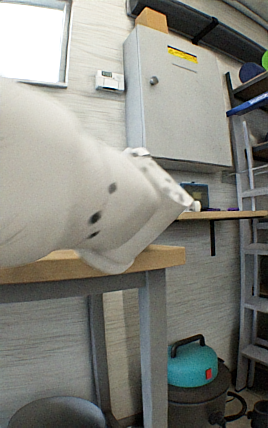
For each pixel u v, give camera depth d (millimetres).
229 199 1270
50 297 404
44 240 98
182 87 982
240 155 1178
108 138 985
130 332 962
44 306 823
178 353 820
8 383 727
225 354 1198
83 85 951
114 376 913
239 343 1124
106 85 960
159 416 472
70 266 390
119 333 941
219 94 1086
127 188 154
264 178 1438
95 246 169
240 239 1160
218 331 1180
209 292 1164
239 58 1417
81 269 398
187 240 1122
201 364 747
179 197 215
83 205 120
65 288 418
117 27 1047
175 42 995
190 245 1128
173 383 746
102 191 131
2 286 370
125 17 1073
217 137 1047
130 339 959
